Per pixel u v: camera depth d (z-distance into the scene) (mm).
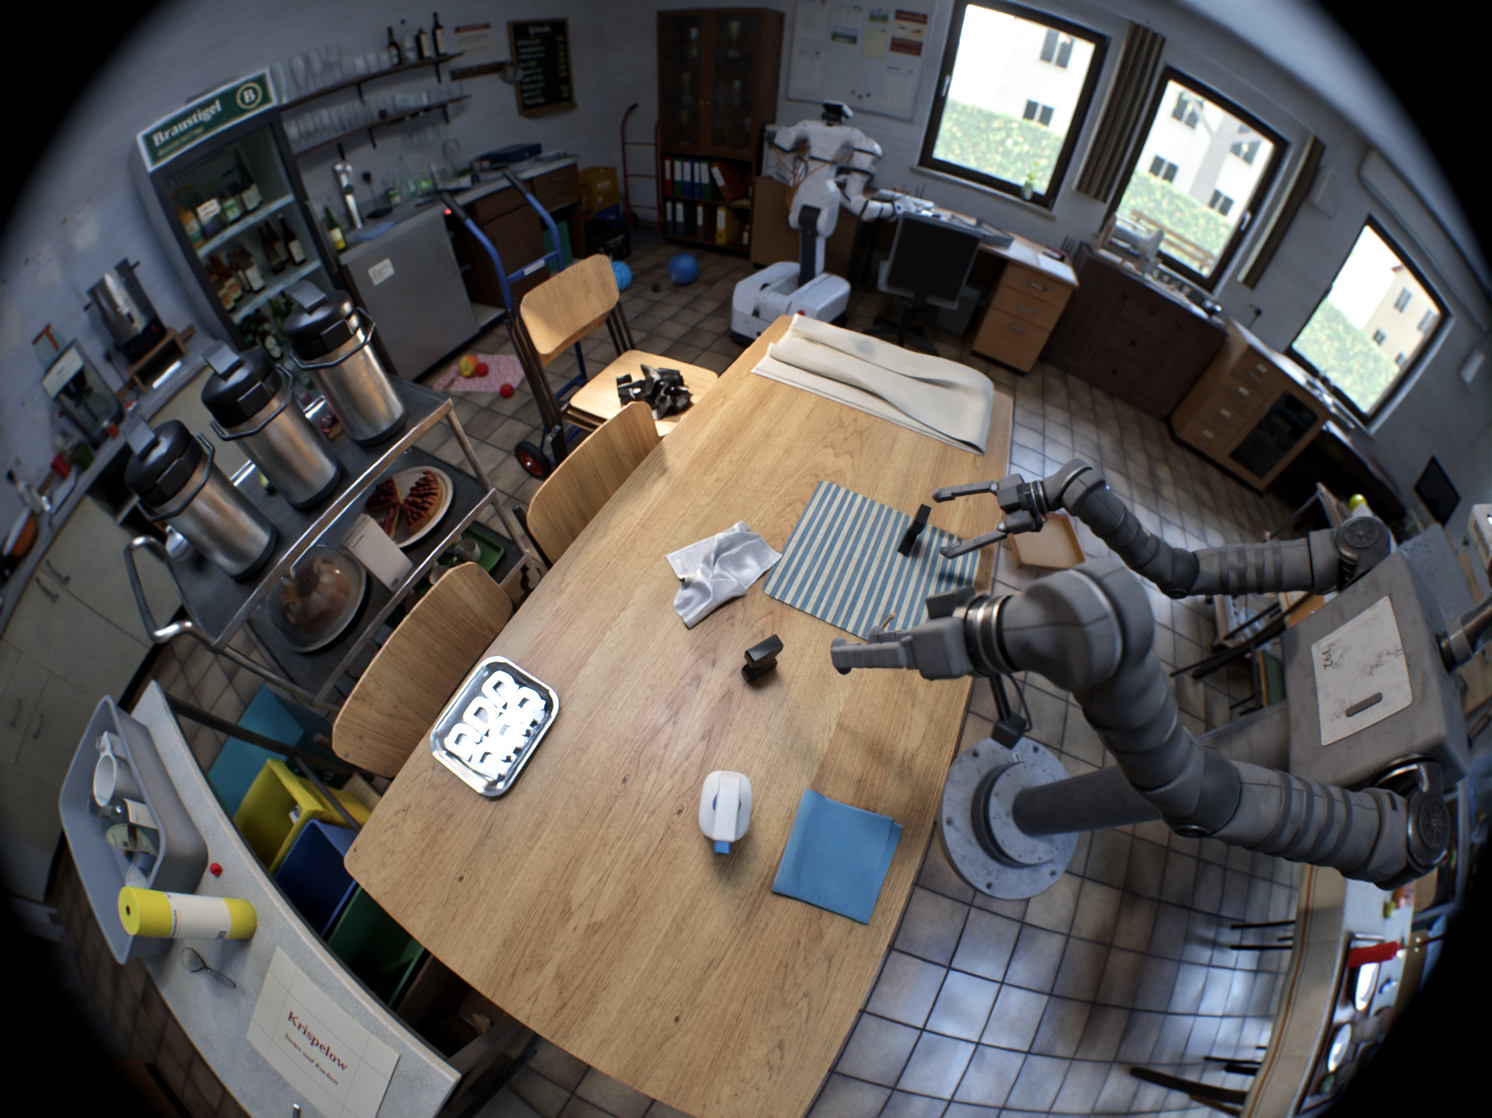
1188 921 977
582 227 2840
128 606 1071
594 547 877
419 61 1395
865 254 3192
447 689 809
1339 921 368
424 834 570
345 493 782
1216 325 1913
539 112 2368
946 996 961
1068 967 967
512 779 618
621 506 936
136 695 1159
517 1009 448
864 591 846
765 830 619
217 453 1362
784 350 1208
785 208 2766
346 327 674
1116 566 258
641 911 546
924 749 690
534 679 708
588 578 838
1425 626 197
